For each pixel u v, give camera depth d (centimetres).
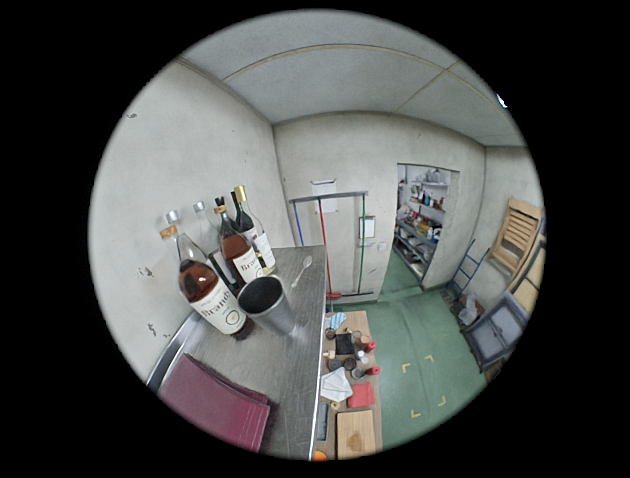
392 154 79.9
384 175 89.4
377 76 25.4
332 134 78.7
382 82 29.2
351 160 87.4
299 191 103.2
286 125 76.7
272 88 33.8
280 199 97.2
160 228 15.0
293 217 114.8
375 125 70.3
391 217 105.6
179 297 17.3
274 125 76.5
